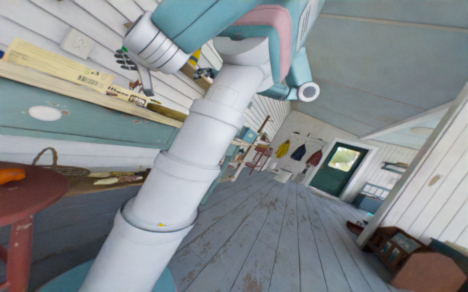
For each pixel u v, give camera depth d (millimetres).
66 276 364
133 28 148
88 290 255
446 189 1227
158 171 249
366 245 1318
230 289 589
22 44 263
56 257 496
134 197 308
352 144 4051
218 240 837
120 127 384
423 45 1310
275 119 3860
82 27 597
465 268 903
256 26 203
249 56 224
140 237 232
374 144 3811
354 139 4002
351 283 853
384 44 1478
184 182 245
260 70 259
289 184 3563
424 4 1077
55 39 560
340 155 4173
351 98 2600
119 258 242
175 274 572
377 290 868
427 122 2224
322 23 1623
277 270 763
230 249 799
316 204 2473
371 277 974
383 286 923
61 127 295
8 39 489
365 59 1747
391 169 3581
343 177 4077
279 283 689
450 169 1237
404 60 1517
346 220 2119
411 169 1352
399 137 3135
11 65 195
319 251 1075
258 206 1534
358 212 2995
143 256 246
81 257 521
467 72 1319
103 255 257
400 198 1327
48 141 693
